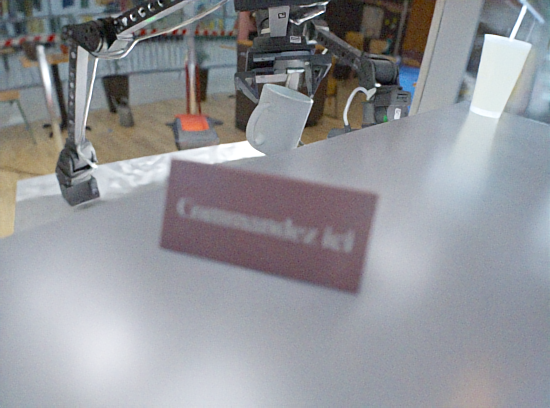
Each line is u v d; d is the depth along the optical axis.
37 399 0.109
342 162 0.329
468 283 0.186
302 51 0.477
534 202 0.290
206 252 0.186
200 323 0.149
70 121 0.840
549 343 0.148
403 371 0.135
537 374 0.133
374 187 0.286
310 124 3.893
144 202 0.235
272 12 0.425
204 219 0.184
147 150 2.901
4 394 0.108
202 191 0.182
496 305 0.171
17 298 0.149
